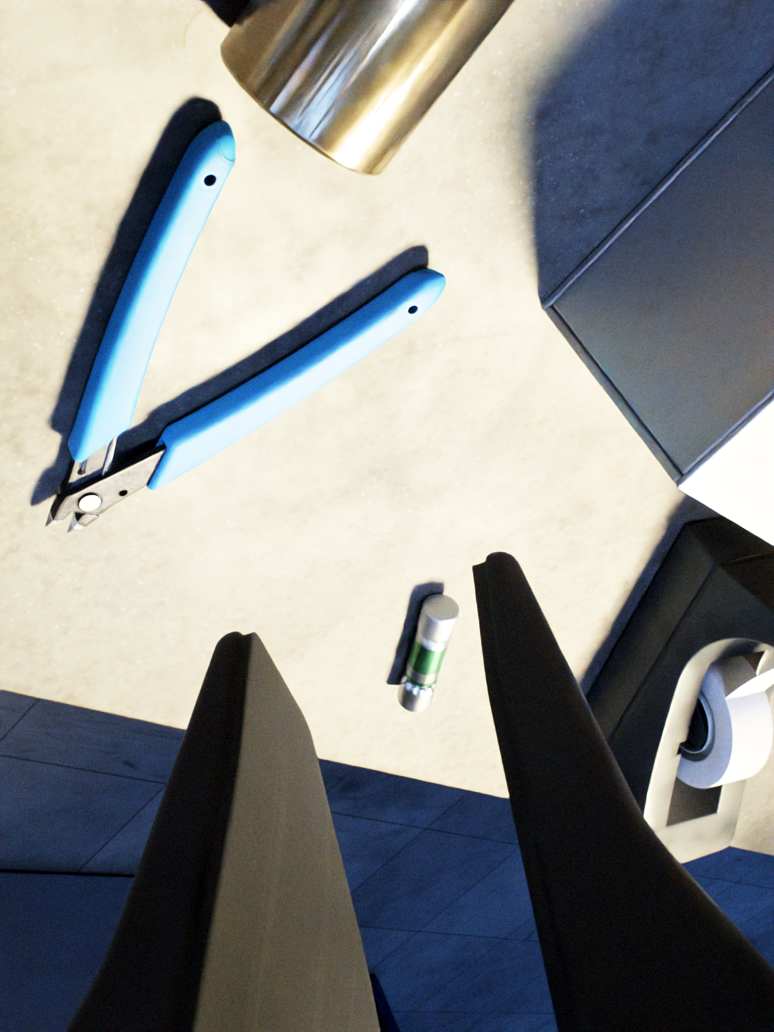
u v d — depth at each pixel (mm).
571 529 460
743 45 334
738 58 336
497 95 316
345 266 336
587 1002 63
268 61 252
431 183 327
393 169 320
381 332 345
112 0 264
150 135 288
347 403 372
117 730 1923
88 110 279
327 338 346
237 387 350
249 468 376
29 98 272
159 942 76
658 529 482
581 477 440
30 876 2092
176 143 292
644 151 347
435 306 358
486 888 2865
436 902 2816
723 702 498
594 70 322
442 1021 3377
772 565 471
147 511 373
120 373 321
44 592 381
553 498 443
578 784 73
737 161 341
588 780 73
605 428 426
